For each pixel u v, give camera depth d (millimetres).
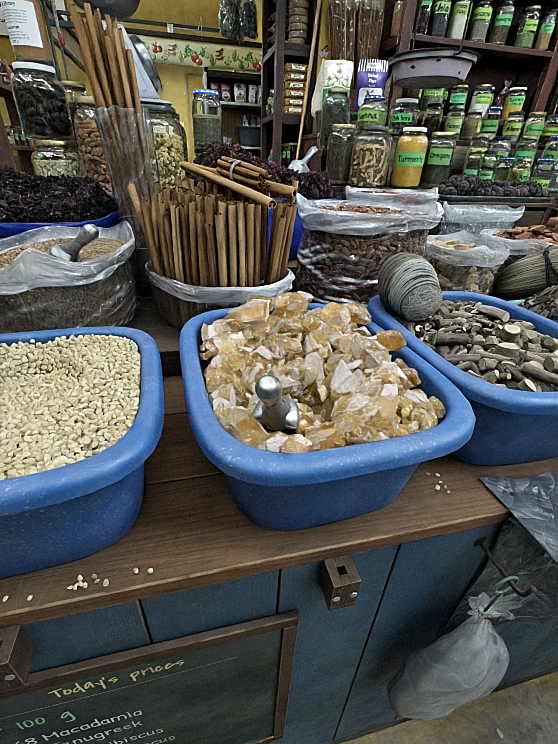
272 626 465
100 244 784
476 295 769
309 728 750
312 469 320
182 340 531
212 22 5365
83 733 506
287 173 1016
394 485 432
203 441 349
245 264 679
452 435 363
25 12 891
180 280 718
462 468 542
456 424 377
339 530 443
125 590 375
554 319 708
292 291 1114
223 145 967
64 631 387
